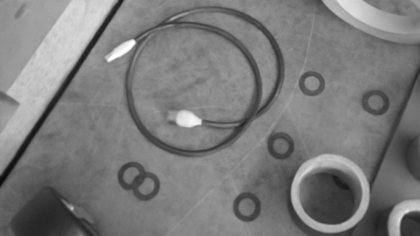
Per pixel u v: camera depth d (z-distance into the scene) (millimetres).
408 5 620
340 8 592
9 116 349
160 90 586
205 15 614
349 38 606
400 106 582
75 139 569
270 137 569
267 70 594
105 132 571
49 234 476
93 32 617
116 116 577
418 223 533
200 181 556
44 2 431
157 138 569
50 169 559
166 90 586
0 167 565
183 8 617
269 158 563
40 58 541
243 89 587
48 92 585
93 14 599
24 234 479
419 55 600
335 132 572
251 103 582
